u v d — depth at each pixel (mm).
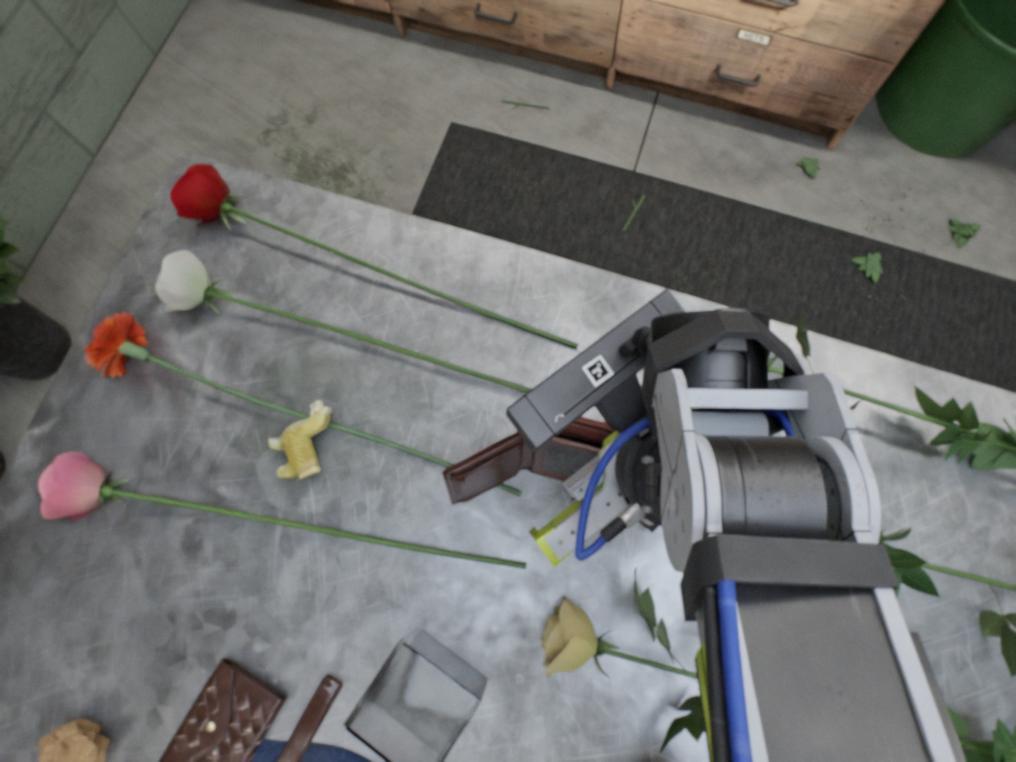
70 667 514
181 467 562
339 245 625
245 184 647
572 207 1650
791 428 288
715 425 282
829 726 166
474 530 544
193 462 563
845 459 214
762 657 178
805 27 1356
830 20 1320
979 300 1563
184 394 582
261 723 489
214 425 573
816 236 1619
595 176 1676
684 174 1681
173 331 601
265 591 530
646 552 537
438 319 601
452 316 602
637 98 1755
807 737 164
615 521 339
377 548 540
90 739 478
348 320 602
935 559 531
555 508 548
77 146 1654
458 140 1714
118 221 1660
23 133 1493
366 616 524
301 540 543
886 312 1554
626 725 498
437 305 605
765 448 219
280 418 574
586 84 1771
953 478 551
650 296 605
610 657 513
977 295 1565
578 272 614
